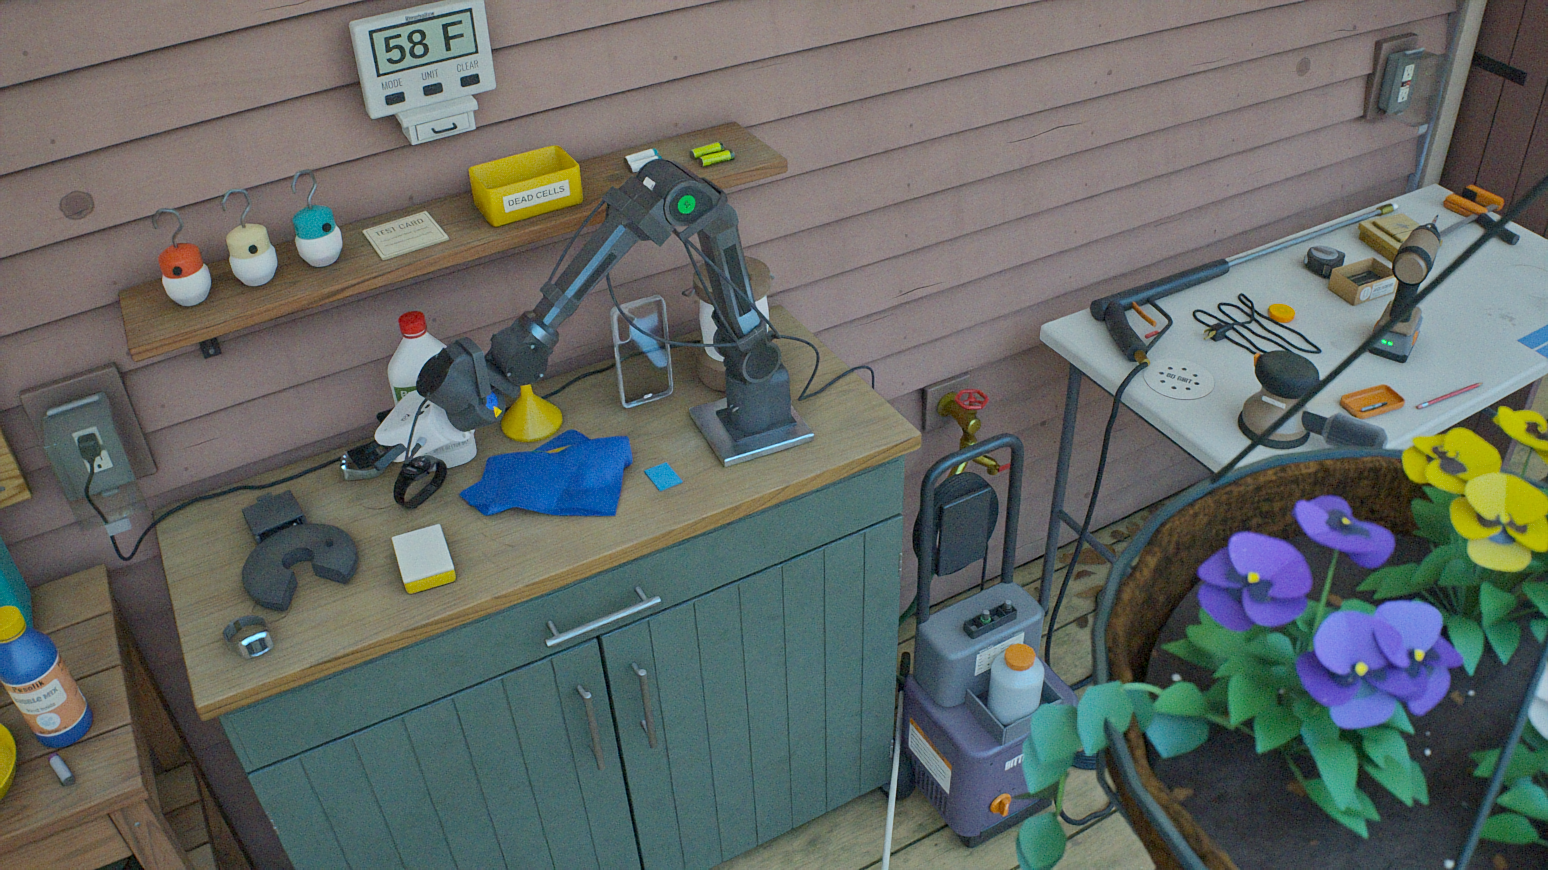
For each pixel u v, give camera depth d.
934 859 2.244
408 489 1.714
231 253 1.468
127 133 1.420
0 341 1.471
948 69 2.016
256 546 1.621
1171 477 3.025
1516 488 0.499
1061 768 0.499
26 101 1.347
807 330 2.016
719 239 1.576
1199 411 2.091
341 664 1.476
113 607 1.595
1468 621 0.522
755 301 1.802
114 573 1.721
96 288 1.496
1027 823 0.539
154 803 1.426
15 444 1.541
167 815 1.769
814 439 1.789
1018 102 2.133
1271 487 0.615
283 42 1.472
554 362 1.923
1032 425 2.638
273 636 1.488
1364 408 2.072
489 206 1.583
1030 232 2.323
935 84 2.033
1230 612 0.459
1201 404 2.106
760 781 2.075
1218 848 0.443
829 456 1.757
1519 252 2.523
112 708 1.442
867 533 1.873
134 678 1.641
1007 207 2.252
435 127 1.558
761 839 2.173
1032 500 2.776
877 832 2.295
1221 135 2.458
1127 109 2.284
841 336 2.218
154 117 1.429
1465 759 0.506
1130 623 0.550
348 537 1.603
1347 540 0.477
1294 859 0.474
